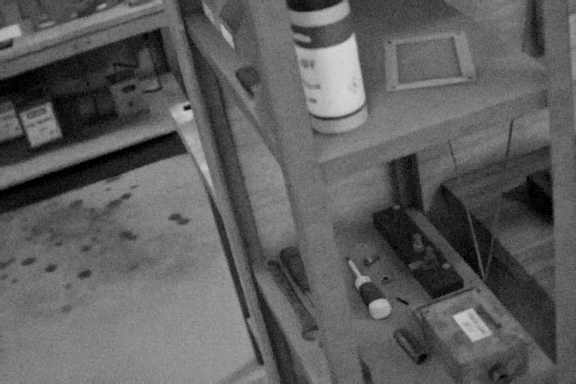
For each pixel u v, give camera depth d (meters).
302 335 1.557
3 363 3.013
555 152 1.118
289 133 0.983
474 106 1.063
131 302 3.177
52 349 3.034
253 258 1.764
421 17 1.302
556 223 1.176
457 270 1.634
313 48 1.005
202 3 1.439
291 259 1.697
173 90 4.170
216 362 2.846
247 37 1.279
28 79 4.174
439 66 1.164
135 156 4.051
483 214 1.725
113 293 3.239
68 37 3.491
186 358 2.885
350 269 1.693
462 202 1.770
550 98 1.075
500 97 1.070
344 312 1.129
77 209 3.765
